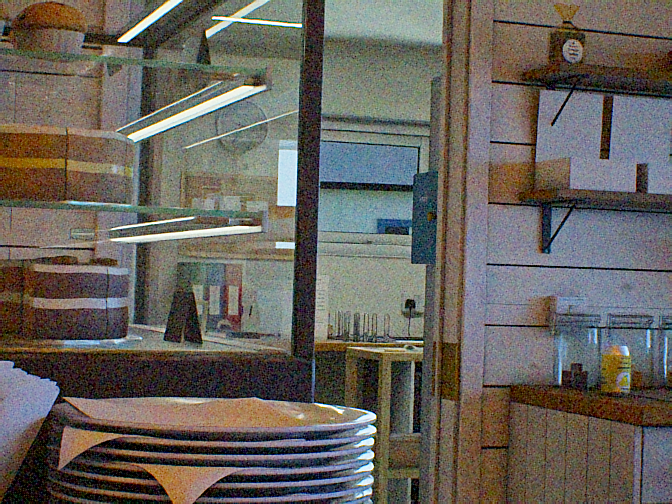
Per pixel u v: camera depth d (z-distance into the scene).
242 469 0.935
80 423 0.984
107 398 1.209
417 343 6.624
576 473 3.261
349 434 1.054
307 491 1.054
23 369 1.186
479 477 3.550
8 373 0.980
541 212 3.633
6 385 0.931
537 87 3.634
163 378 1.226
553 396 3.377
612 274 3.699
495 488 3.581
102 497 0.975
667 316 3.616
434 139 4.082
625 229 3.714
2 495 0.994
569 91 3.664
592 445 3.199
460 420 3.536
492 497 3.578
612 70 3.476
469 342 3.544
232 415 1.118
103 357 1.209
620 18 3.717
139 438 0.941
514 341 3.603
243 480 0.956
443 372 3.612
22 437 0.971
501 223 3.595
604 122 3.697
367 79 7.164
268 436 0.958
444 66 3.647
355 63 7.144
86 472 0.962
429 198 3.914
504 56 3.604
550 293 3.639
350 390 5.493
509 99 3.607
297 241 1.272
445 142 3.634
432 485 3.620
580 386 3.511
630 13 3.727
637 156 3.711
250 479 0.954
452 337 3.569
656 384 3.740
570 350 3.656
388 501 6.769
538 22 3.637
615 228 3.704
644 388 3.568
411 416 6.571
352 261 7.126
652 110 3.717
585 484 3.221
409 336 6.939
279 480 0.971
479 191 3.558
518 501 3.524
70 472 0.973
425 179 3.945
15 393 0.930
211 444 0.934
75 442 0.950
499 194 3.595
